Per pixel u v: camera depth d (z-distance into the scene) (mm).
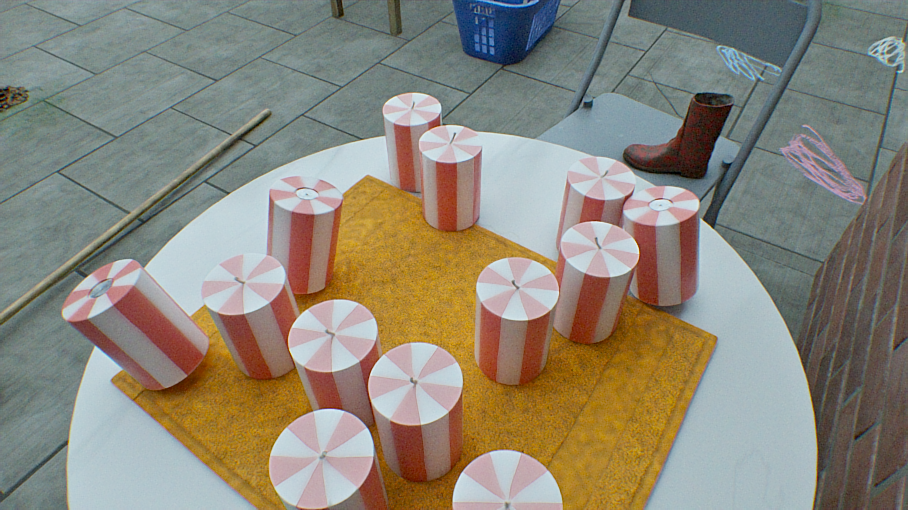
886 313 888
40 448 1256
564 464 484
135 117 2135
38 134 2063
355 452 387
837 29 2586
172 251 662
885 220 1133
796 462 488
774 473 482
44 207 1794
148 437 506
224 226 690
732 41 1183
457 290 613
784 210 1767
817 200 1797
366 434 395
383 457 488
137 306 472
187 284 627
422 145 622
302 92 2246
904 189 1097
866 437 741
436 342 568
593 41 2520
